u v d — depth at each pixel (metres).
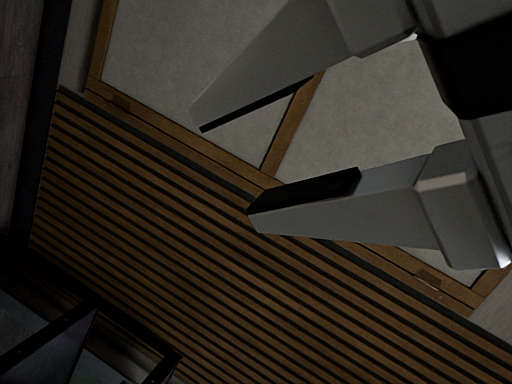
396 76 1.151
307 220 0.107
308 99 1.251
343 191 0.098
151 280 1.788
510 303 1.272
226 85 0.099
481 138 0.063
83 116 1.643
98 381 3.165
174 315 1.804
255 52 0.090
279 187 0.122
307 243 1.443
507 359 1.313
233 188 1.496
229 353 1.756
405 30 0.069
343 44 0.078
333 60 0.081
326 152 1.291
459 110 0.063
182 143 1.465
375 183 0.095
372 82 1.178
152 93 1.453
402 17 0.069
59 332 1.442
